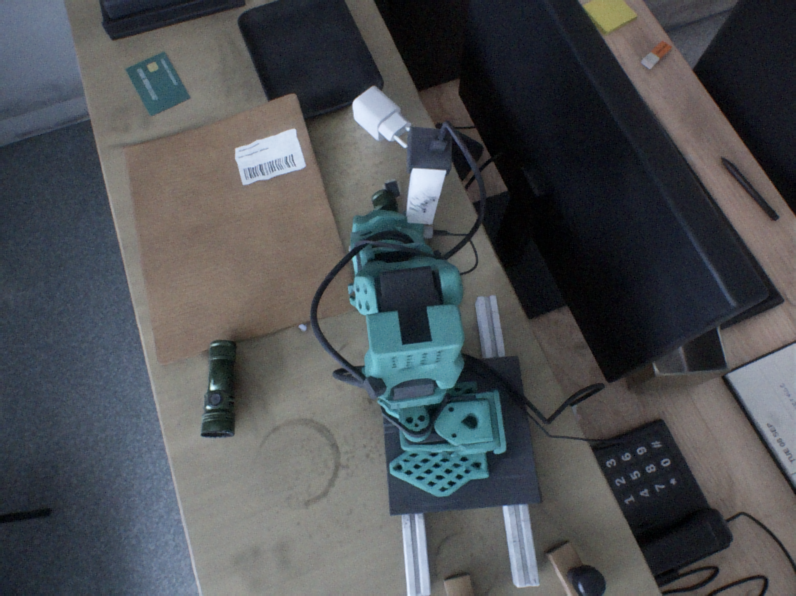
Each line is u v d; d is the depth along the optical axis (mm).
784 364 820
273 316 574
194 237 610
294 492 524
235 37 713
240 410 551
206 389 558
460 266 600
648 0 1777
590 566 447
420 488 498
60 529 1450
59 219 1762
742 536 752
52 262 1711
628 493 744
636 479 750
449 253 453
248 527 514
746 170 946
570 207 640
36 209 1776
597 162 551
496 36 669
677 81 1011
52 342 1624
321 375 561
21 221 1762
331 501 520
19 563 1423
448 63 971
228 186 629
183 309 583
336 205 628
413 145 453
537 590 492
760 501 767
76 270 1701
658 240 499
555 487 522
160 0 696
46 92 1742
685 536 691
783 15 898
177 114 674
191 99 681
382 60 697
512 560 493
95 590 1400
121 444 1521
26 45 1584
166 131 665
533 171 674
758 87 991
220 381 528
